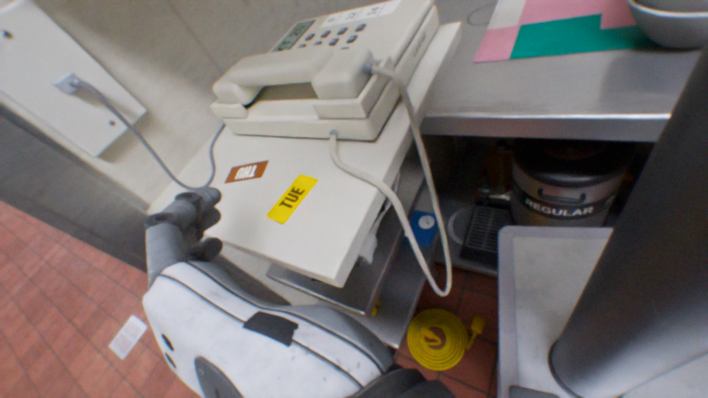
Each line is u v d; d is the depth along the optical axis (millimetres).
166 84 347
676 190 71
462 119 460
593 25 471
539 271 288
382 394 84
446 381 993
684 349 108
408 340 1103
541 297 274
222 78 328
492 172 1140
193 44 365
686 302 87
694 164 64
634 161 914
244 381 96
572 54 451
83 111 278
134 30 314
